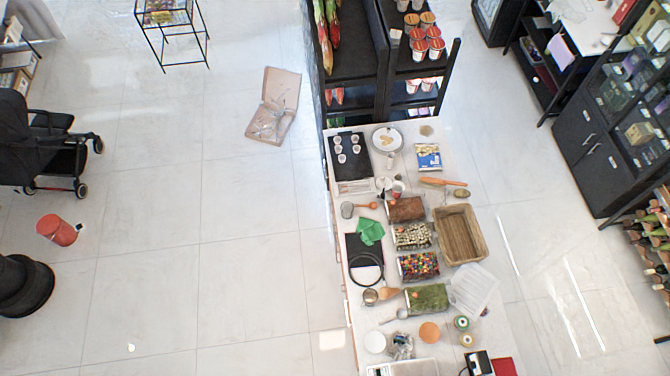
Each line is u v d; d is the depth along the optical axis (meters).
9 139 2.803
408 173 2.580
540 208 3.425
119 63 4.324
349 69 2.467
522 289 3.093
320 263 3.214
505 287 3.102
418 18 2.527
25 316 3.041
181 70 4.263
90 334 2.971
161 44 4.459
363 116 2.995
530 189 3.515
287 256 3.245
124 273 3.194
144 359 2.883
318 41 2.590
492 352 2.056
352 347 2.905
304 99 4.046
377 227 2.396
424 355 2.053
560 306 3.027
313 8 2.748
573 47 3.194
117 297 3.102
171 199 3.512
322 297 3.082
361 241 2.356
